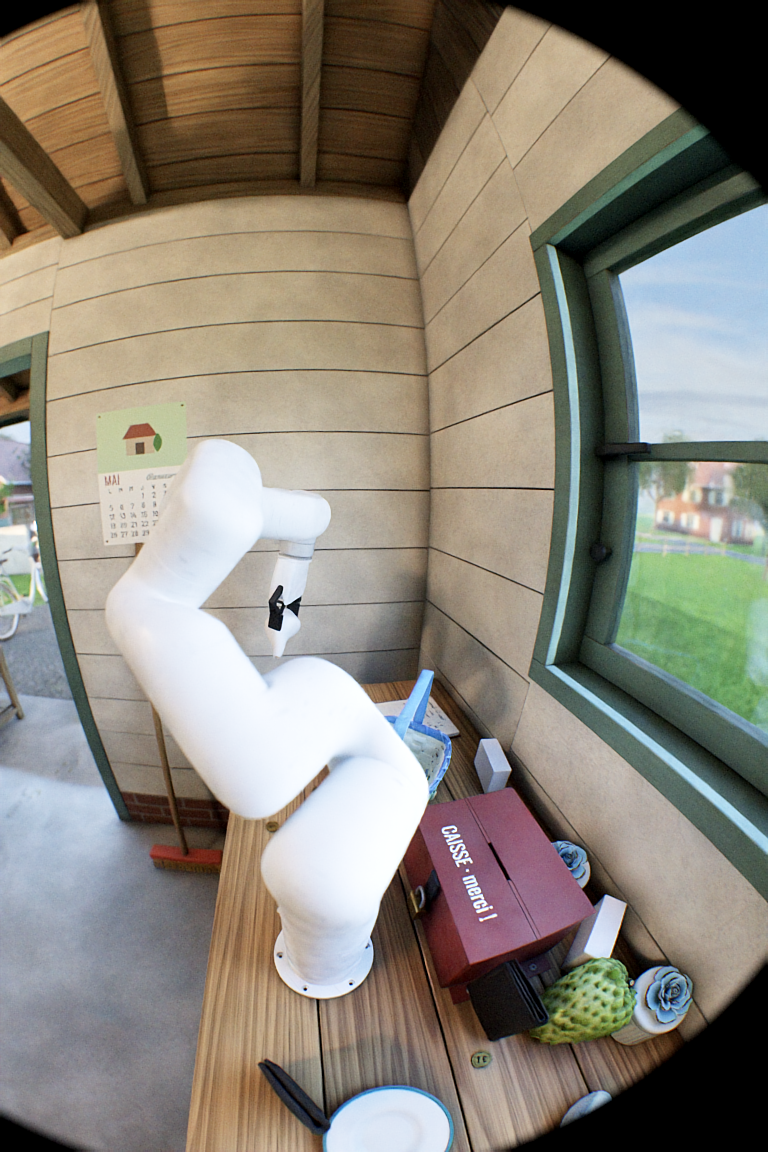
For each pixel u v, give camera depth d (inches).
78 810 51.87
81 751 68.83
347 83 15.02
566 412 15.57
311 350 34.85
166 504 15.32
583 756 14.90
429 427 37.20
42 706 84.63
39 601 190.38
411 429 37.26
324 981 9.07
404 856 16.25
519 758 21.28
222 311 33.32
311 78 13.71
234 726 8.55
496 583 26.08
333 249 31.35
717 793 6.12
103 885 37.66
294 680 10.68
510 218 14.61
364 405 36.55
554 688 17.94
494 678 26.00
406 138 21.73
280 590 28.40
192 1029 18.73
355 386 35.99
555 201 10.19
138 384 35.17
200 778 48.81
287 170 27.72
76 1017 16.50
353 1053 6.02
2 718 70.01
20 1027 12.02
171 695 8.86
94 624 42.23
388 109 17.98
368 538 40.32
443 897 10.71
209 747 8.40
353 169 27.28
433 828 14.21
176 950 29.44
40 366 33.42
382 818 8.50
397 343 34.65
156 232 29.80
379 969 10.08
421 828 14.34
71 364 33.94
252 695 9.32
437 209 23.24
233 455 13.68
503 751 23.55
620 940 7.13
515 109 7.66
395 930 12.11
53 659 115.03
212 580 12.14
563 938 8.09
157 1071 12.43
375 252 31.42
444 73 9.94
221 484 11.05
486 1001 6.56
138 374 34.86
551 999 5.35
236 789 8.11
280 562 28.29
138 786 49.42
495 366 22.41
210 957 10.88
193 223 29.74
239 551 11.55
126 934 30.43
